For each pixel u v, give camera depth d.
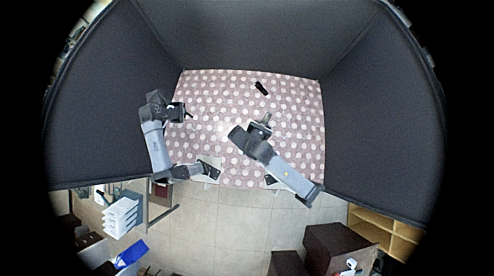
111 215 0.587
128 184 0.884
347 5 0.285
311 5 0.343
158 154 0.321
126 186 0.880
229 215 1.541
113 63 0.336
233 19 0.477
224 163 0.793
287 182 0.331
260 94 0.873
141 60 0.488
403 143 0.258
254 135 0.391
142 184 0.887
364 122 0.457
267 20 0.468
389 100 0.315
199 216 1.536
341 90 0.627
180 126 0.838
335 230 1.250
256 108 0.854
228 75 0.904
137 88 0.514
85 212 1.449
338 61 0.615
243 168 0.787
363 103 0.460
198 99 0.872
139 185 0.885
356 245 0.854
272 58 0.746
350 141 0.552
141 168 0.603
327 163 0.748
